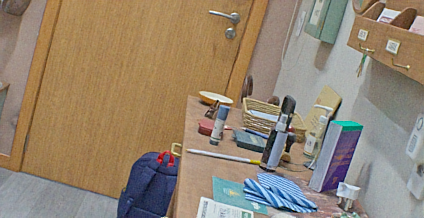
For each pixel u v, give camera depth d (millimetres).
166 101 3174
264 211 1231
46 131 3194
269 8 3090
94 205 3115
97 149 3217
